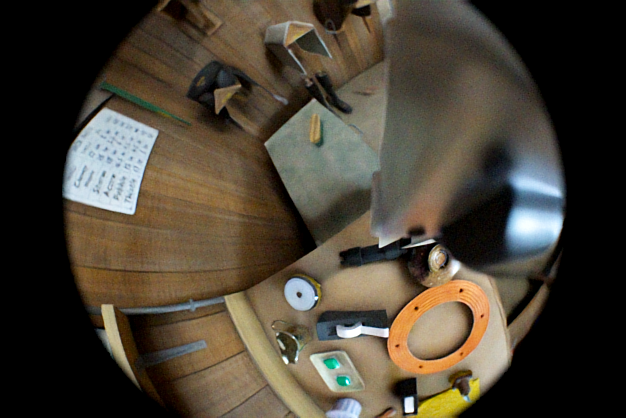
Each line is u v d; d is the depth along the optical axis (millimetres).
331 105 1556
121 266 155
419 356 190
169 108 579
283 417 160
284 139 1000
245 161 1119
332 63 1240
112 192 187
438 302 202
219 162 820
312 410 211
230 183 810
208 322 288
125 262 171
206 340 242
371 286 294
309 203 819
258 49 835
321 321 269
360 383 220
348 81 1521
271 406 181
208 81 550
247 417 113
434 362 154
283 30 532
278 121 1625
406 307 232
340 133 813
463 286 183
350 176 744
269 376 263
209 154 769
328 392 246
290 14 639
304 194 843
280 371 300
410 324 216
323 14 639
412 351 203
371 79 1382
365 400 192
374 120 1293
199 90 560
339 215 735
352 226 341
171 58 476
